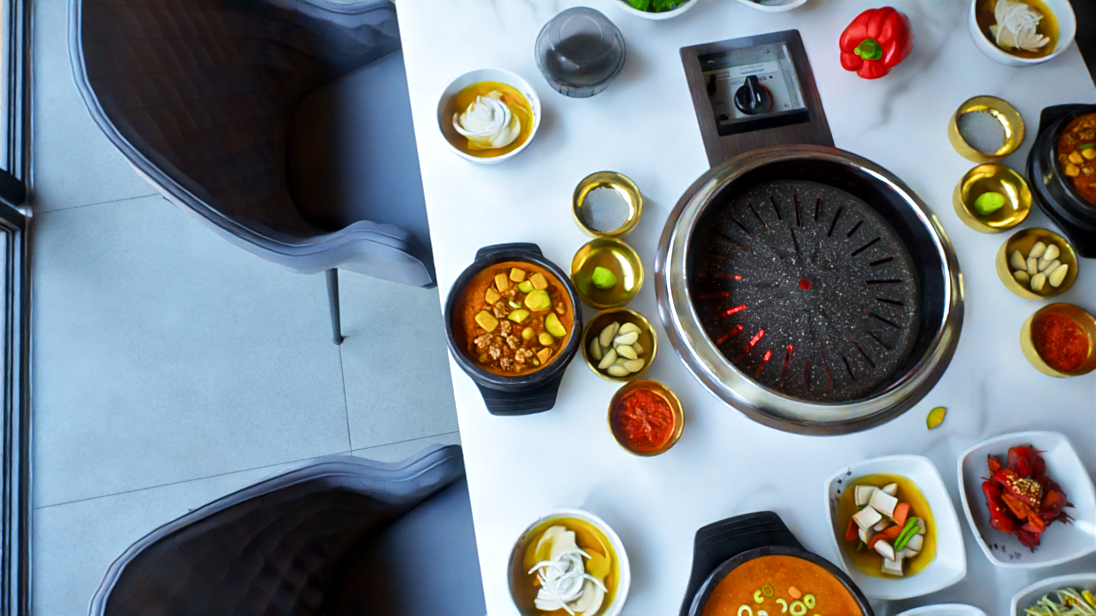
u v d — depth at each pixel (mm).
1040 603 840
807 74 1050
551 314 899
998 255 961
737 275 999
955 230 991
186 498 1608
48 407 1661
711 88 1076
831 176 1044
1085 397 931
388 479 1072
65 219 1782
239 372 1682
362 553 1143
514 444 916
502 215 997
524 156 1020
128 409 1659
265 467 1625
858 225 1109
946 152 1022
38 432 1646
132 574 766
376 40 1342
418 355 1692
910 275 1009
